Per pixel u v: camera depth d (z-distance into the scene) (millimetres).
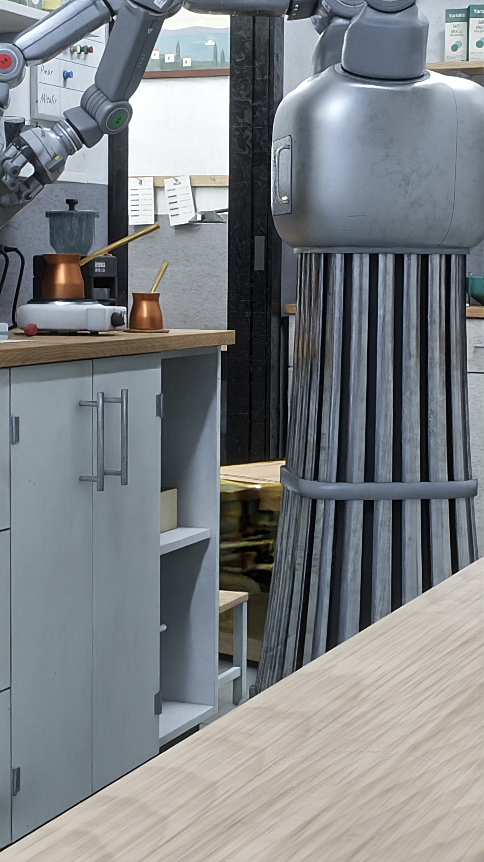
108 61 2934
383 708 433
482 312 4945
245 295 5094
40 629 2854
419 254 2881
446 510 2918
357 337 2877
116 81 2931
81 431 2959
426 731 412
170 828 339
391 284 2877
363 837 335
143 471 3198
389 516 2900
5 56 3037
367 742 402
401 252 2869
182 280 6398
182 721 3493
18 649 2788
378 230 2833
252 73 5031
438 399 2906
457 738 406
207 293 6365
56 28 3053
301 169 2841
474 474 5005
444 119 2822
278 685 456
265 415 5119
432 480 2910
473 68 5136
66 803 2968
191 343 3347
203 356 3564
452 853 326
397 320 2906
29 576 2811
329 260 2879
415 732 411
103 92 2963
